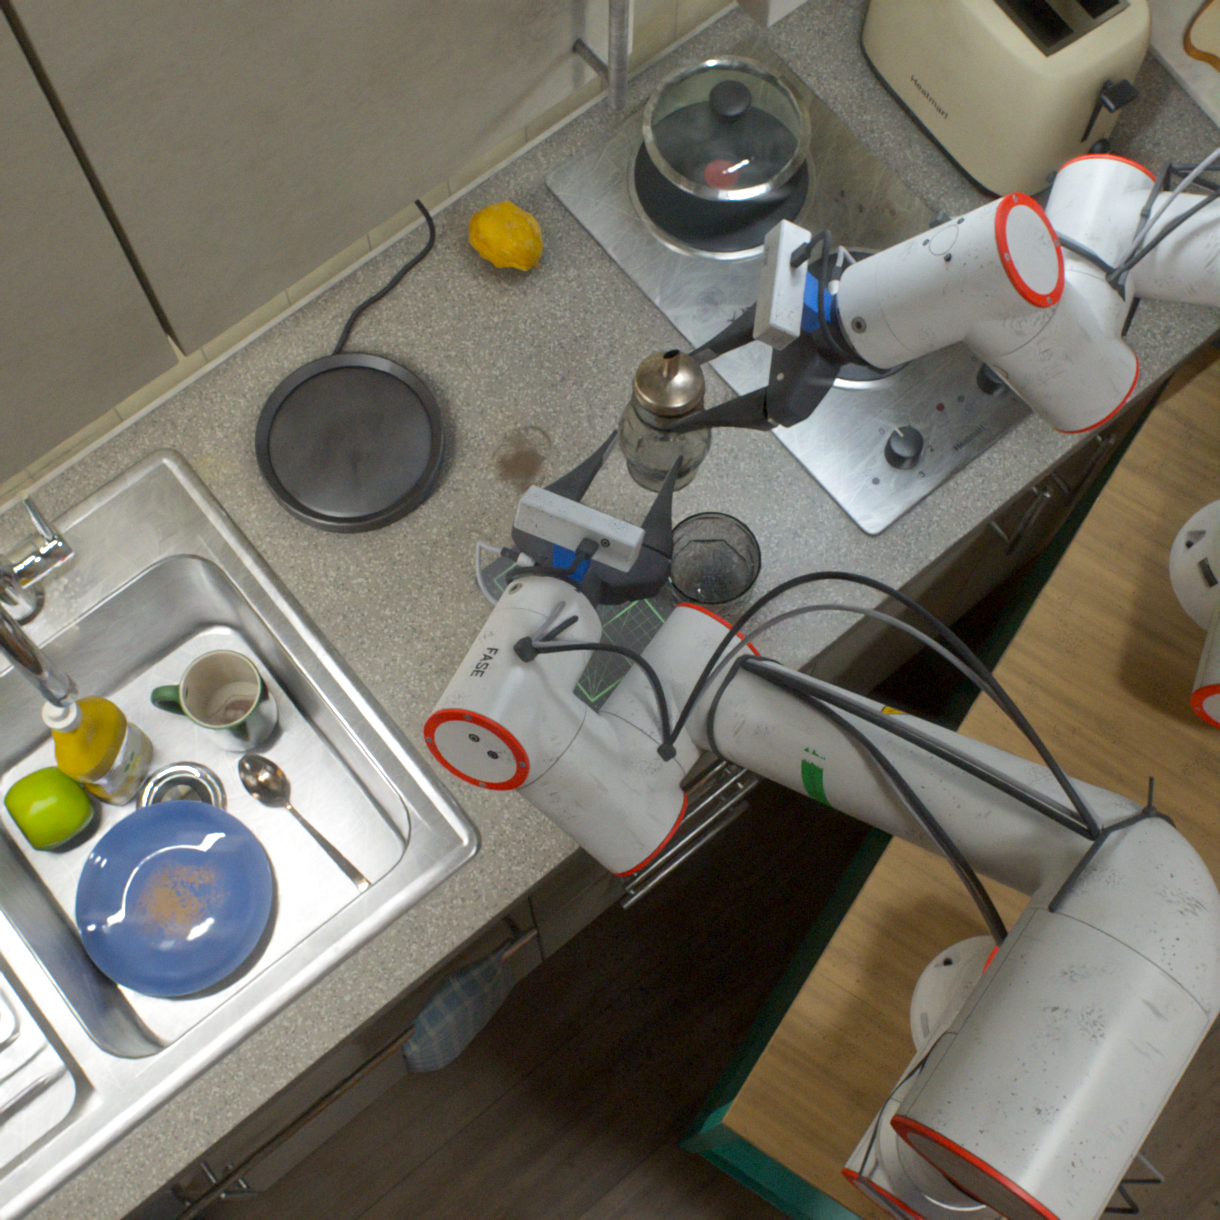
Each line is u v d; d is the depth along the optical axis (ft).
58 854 5.293
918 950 4.899
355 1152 7.394
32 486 5.147
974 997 2.963
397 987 4.692
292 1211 7.312
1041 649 5.201
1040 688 5.161
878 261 3.791
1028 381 3.813
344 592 5.065
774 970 7.672
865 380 5.269
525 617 3.793
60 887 5.260
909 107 5.580
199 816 5.292
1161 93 5.679
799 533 5.147
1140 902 2.884
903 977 4.874
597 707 4.947
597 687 4.967
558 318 5.373
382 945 4.729
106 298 2.972
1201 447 5.429
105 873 5.239
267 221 3.122
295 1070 4.616
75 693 4.226
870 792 3.415
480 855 4.814
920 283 3.676
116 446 5.209
